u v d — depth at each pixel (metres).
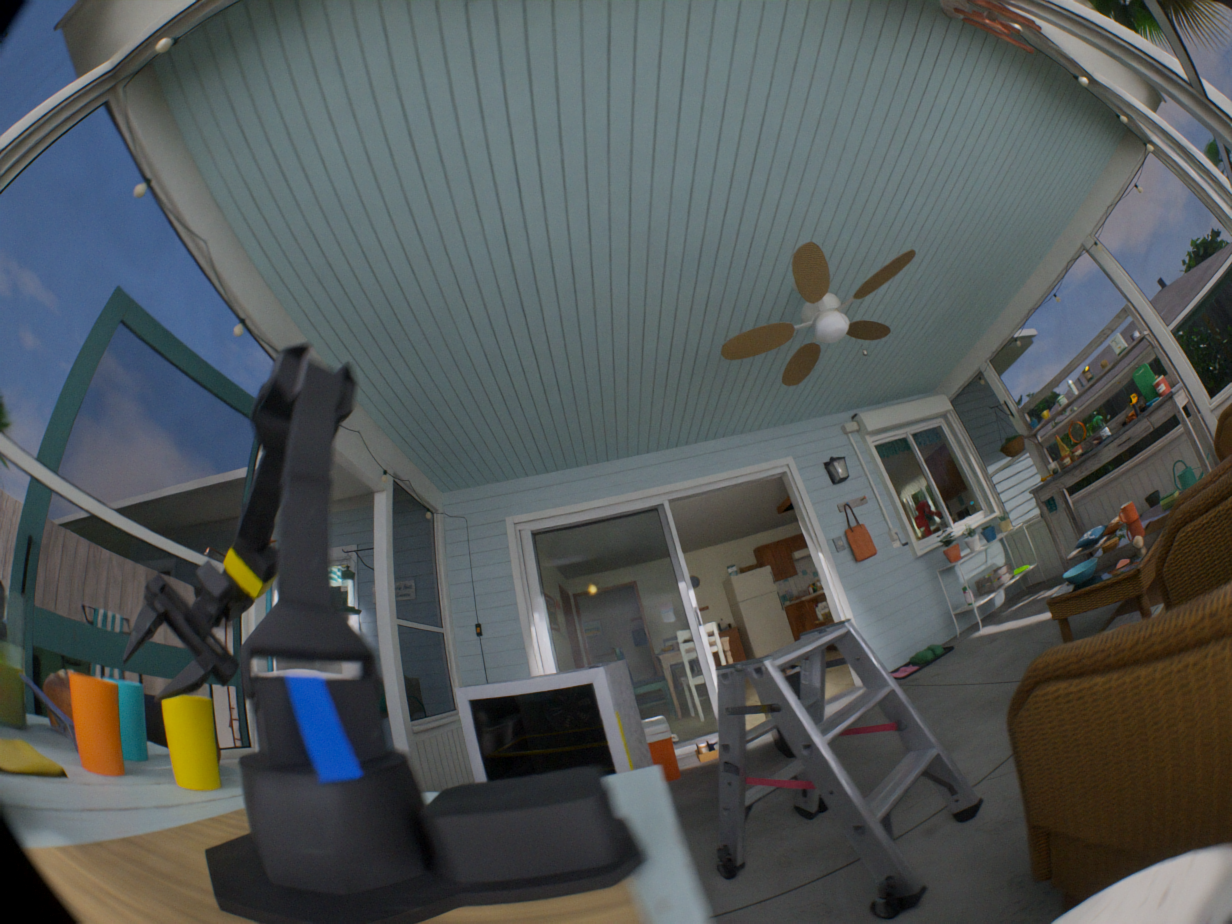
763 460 3.679
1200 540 0.368
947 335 3.181
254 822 0.091
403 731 1.614
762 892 0.706
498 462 3.139
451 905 0.106
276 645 0.175
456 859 0.133
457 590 2.946
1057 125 1.319
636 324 2.241
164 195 0.617
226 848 0.079
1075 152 1.476
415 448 2.673
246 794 0.102
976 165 1.615
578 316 2.081
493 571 3.052
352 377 0.380
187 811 0.108
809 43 1.067
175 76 0.419
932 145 1.504
